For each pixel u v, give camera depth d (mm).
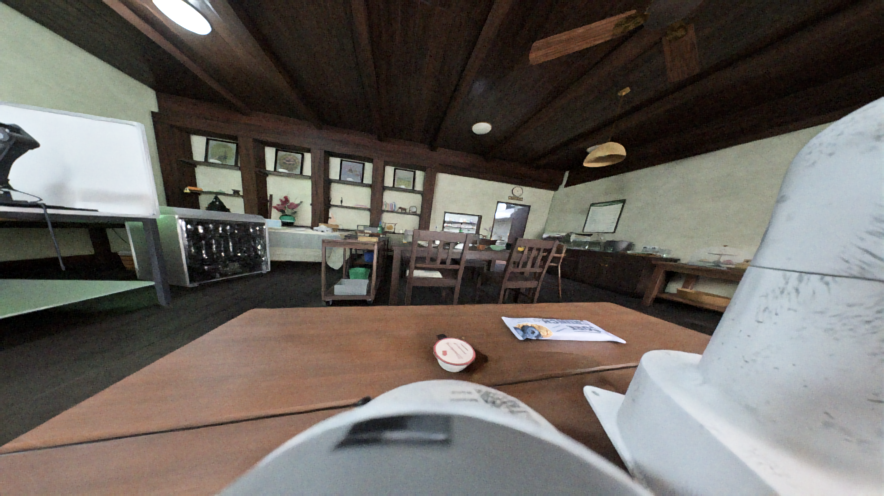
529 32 1516
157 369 156
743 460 71
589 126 2657
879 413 63
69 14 1667
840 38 1390
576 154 3519
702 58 1610
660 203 2770
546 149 3419
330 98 2503
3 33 1628
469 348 195
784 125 1903
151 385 142
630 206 3124
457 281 1419
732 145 2192
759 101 2004
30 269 1838
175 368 159
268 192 3358
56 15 1685
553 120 2588
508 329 274
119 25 1731
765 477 66
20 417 583
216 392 140
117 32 1802
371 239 1899
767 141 1998
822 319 73
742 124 2153
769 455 73
